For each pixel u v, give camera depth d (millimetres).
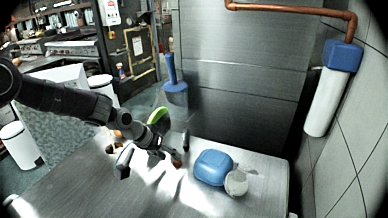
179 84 621
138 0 2482
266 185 447
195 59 634
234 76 606
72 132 1339
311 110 475
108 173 491
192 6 543
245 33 524
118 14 2128
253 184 452
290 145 1016
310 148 626
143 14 2651
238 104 653
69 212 387
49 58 2487
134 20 2513
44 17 3724
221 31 549
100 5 1921
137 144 372
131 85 2763
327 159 450
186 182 463
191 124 794
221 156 476
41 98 214
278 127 634
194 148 570
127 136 356
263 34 505
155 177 478
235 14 508
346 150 356
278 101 588
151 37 2852
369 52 314
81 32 3071
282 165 500
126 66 2581
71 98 245
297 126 938
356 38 383
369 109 294
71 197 422
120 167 350
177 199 422
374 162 246
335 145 420
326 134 498
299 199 602
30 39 3002
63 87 240
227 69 603
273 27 485
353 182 297
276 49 512
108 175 485
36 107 216
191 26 577
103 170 500
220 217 383
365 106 310
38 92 211
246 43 537
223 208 400
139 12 2479
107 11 1971
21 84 191
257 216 380
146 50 2912
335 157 404
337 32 532
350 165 324
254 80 585
